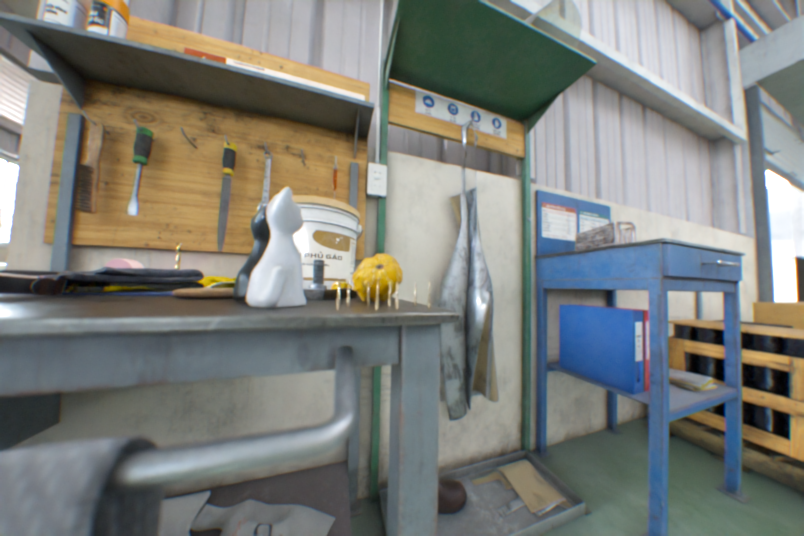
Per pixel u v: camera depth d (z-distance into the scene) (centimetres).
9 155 396.9
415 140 110.1
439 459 91.0
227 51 69.8
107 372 13.2
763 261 199.0
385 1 110.6
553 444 111.4
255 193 71.4
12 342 11.9
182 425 64.9
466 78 87.7
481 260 85.3
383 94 84.9
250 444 9.7
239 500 62.5
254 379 71.2
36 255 56.0
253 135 71.6
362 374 82.2
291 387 74.6
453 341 82.4
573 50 75.3
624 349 80.6
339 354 16.6
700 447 109.0
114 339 13.3
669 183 186.1
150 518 10.2
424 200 92.5
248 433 70.2
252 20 88.4
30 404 46.6
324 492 66.1
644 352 80.4
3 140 387.6
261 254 24.2
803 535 66.8
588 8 163.1
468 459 95.4
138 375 13.6
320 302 25.3
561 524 71.7
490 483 87.2
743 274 192.1
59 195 55.5
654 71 185.7
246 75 58.5
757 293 200.6
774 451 88.9
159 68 56.2
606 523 72.8
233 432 68.9
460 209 92.3
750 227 205.1
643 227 142.6
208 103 67.9
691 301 159.8
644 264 70.8
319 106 69.0
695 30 216.2
